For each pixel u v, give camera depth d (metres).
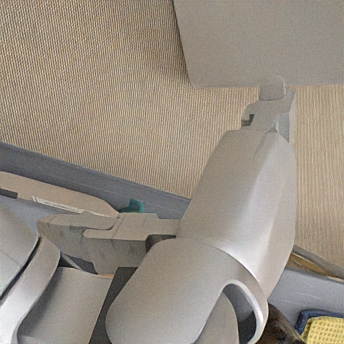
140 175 1.445
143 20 1.321
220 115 1.491
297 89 1.571
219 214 0.180
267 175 0.186
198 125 1.472
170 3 1.337
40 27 1.228
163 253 0.167
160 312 0.141
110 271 0.225
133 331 0.139
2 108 1.247
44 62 1.255
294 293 0.651
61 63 1.271
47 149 1.319
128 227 0.215
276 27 0.930
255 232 0.176
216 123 1.494
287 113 0.226
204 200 0.187
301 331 0.652
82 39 1.275
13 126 1.269
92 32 1.279
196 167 1.510
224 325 0.140
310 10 0.825
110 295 0.160
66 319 0.154
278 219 0.193
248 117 0.239
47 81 1.271
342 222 1.809
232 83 1.169
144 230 0.210
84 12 1.258
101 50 1.301
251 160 0.191
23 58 1.233
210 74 1.264
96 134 1.360
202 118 1.471
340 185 1.755
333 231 1.804
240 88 1.492
